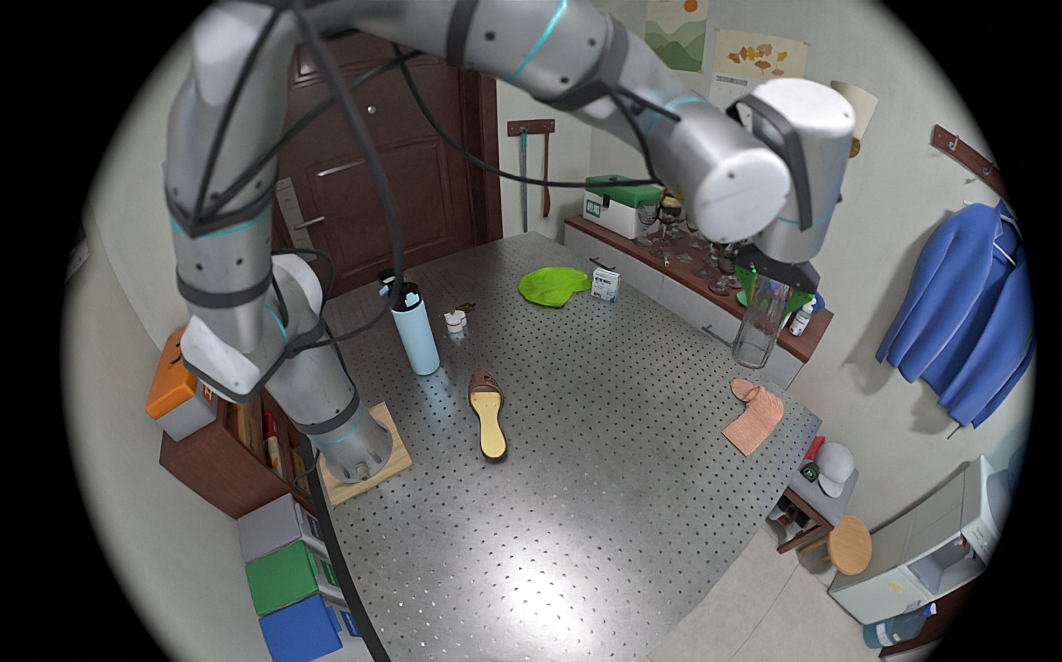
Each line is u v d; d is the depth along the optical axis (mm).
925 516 632
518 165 1402
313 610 670
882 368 841
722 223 248
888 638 558
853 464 901
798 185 214
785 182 212
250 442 876
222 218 161
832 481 938
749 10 614
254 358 292
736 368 813
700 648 891
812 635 816
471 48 177
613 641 383
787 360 826
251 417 977
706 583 440
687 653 883
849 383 981
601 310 983
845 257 841
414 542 492
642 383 773
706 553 479
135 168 386
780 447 629
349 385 502
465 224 1607
